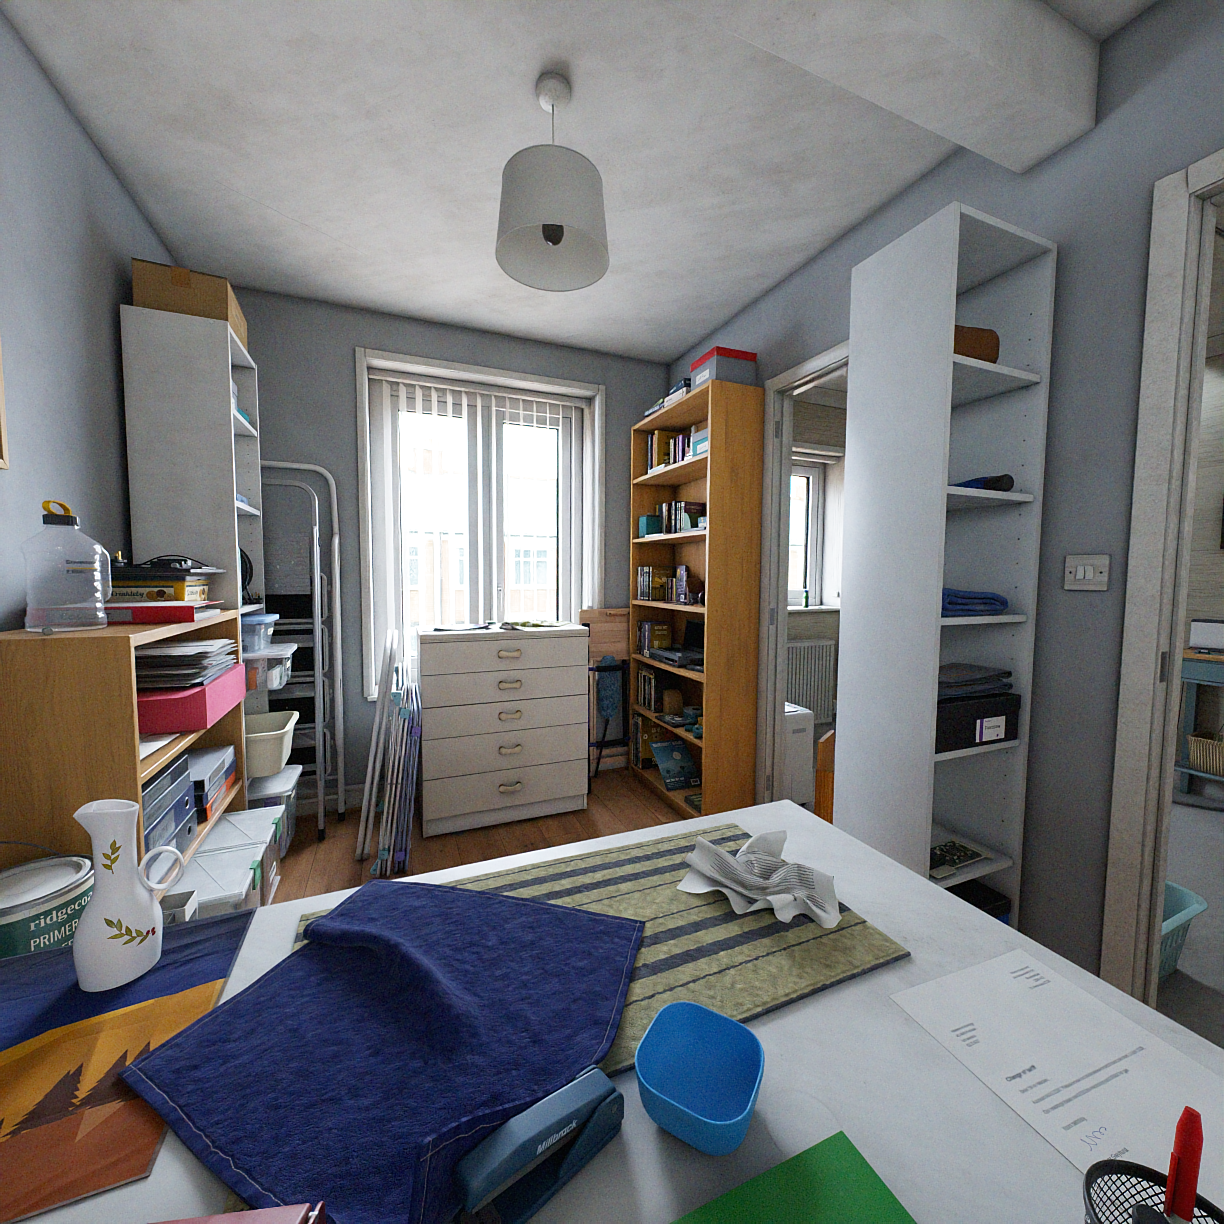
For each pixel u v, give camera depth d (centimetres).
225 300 174.7
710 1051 48.1
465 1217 35.9
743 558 232.5
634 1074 47.2
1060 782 132.7
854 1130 42.6
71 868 93.9
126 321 162.5
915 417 124.3
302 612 239.3
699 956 61.3
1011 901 140.3
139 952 57.7
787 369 220.6
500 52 125.6
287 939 64.2
